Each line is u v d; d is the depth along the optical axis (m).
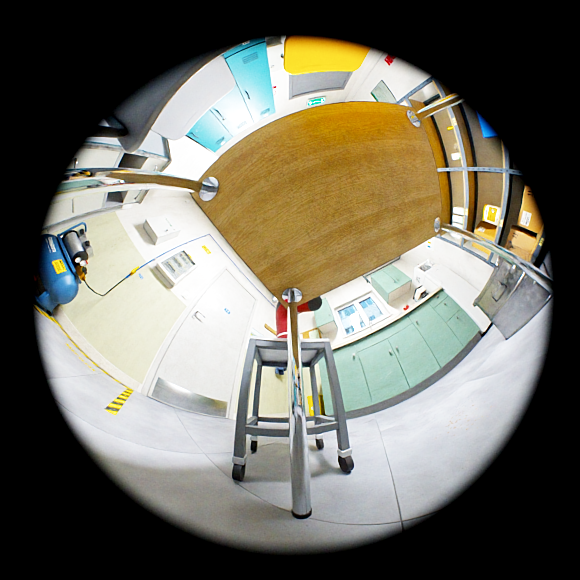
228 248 2.034
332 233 0.348
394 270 1.728
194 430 0.197
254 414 0.359
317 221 0.323
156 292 0.616
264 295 2.627
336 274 0.452
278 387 1.563
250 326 1.761
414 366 0.583
